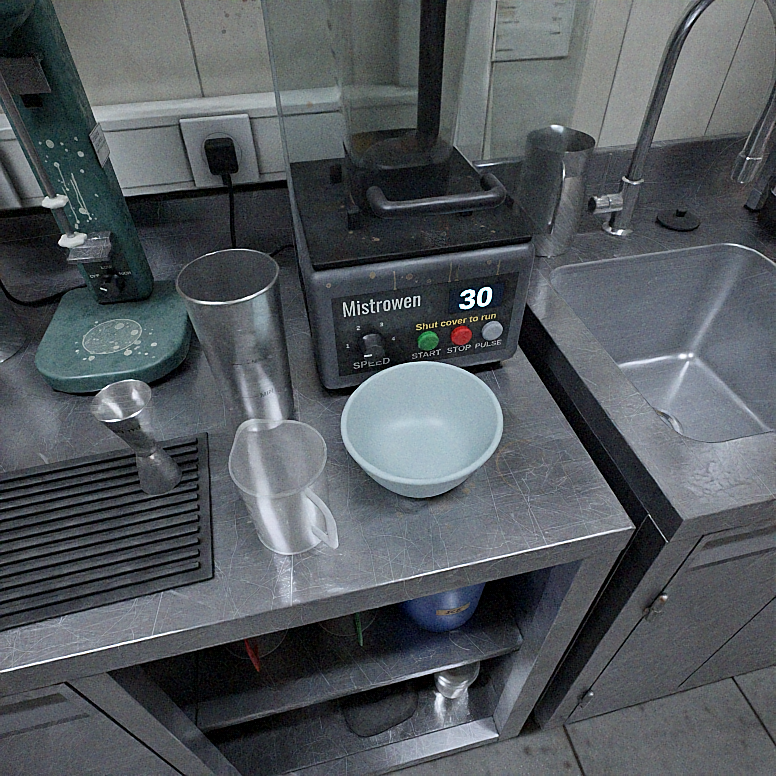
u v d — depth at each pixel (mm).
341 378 581
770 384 838
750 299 850
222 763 753
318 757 924
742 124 918
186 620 430
